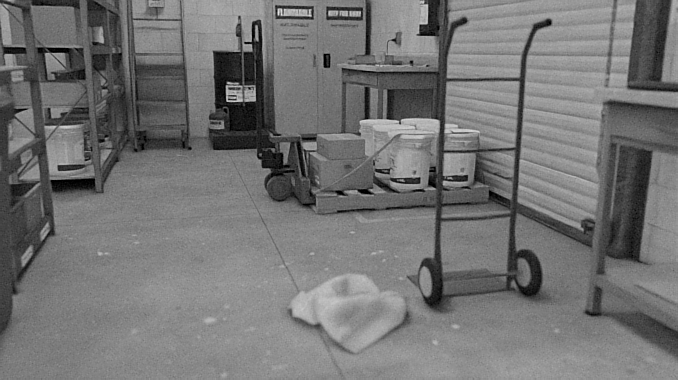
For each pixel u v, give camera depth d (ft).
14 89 13.811
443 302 8.346
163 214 12.729
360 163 13.255
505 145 13.596
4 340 7.185
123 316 7.850
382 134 14.260
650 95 6.562
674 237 9.298
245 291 8.688
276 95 22.648
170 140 23.145
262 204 13.603
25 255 9.170
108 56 17.969
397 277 9.259
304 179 13.277
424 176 13.443
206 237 11.182
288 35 22.274
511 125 13.296
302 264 9.799
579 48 11.008
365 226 11.943
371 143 15.351
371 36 23.156
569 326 7.638
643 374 6.509
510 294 8.635
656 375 6.490
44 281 9.018
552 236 11.365
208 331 7.445
